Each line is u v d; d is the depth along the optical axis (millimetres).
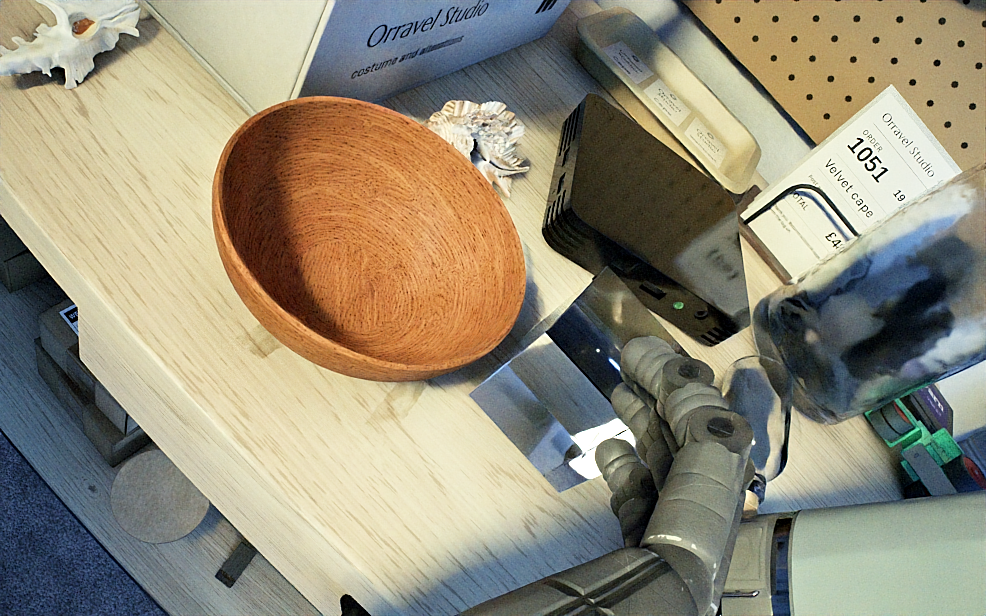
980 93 451
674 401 115
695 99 562
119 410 602
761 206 487
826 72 510
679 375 118
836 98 516
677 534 86
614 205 346
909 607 183
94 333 266
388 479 222
